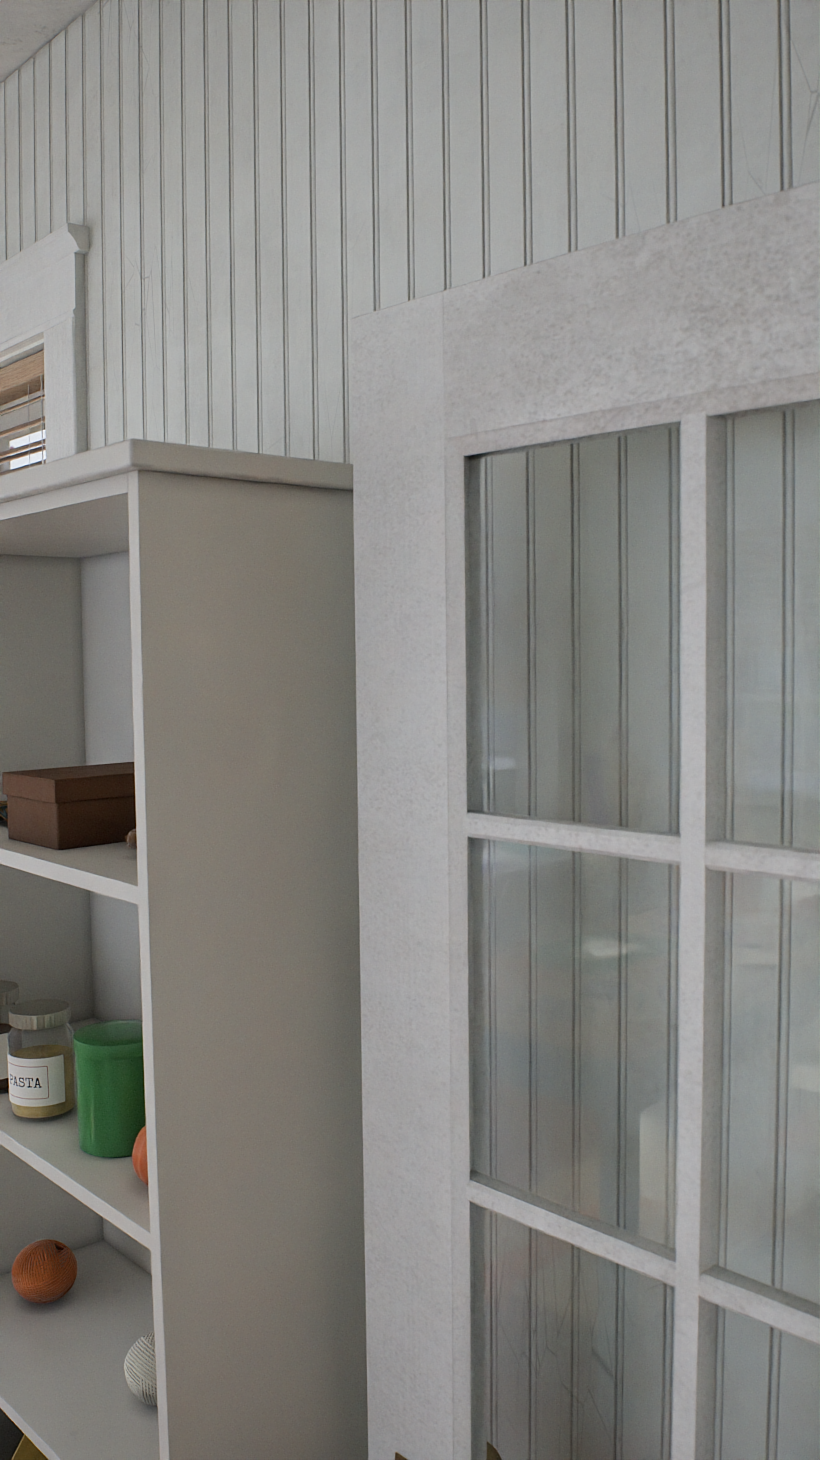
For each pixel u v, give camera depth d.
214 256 1.587
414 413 1.039
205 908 1.142
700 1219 0.881
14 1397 1.470
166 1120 1.122
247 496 1.155
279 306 1.487
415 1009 1.078
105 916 1.820
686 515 0.859
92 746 1.821
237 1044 1.172
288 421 1.486
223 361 1.583
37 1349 1.577
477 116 1.225
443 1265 1.069
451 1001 1.047
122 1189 1.256
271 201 1.489
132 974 1.768
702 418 0.845
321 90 1.407
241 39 1.520
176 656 1.110
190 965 1.133
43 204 1.944
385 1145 1.117
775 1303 0.842
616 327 0.886
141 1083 1.343
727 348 0.821
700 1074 0.874
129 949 1.770
